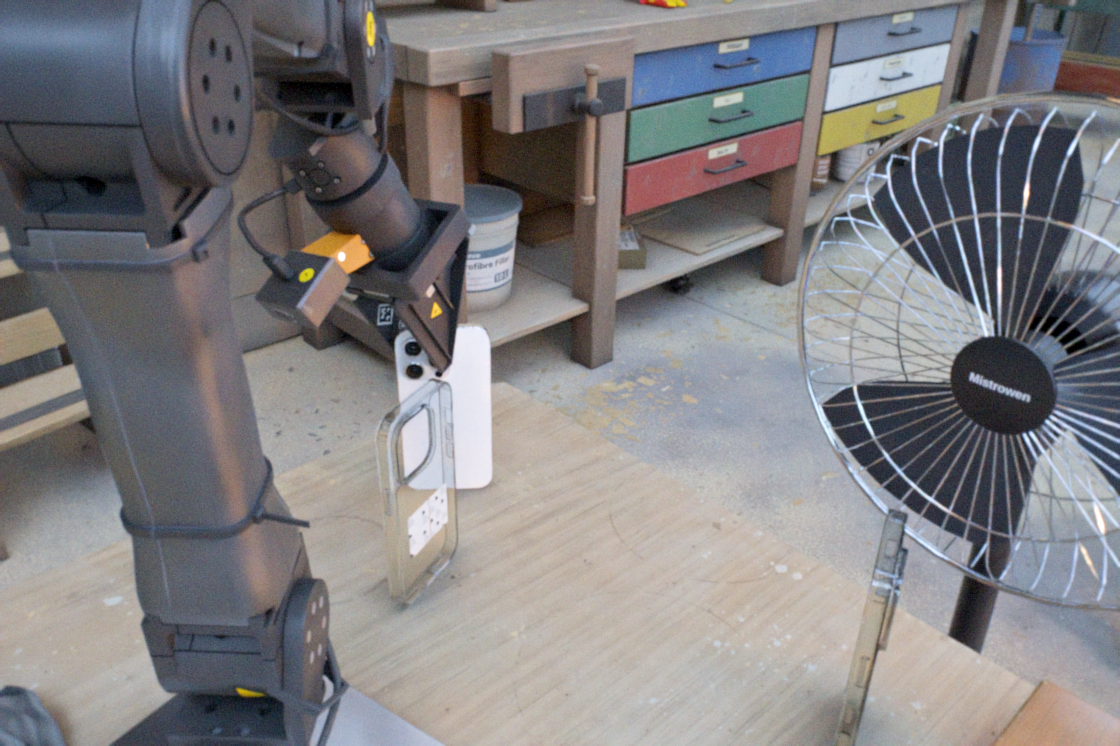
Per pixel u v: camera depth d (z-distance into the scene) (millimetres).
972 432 735
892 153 3701
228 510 376
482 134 2648
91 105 272
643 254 2601
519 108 1781
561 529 722
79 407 1803
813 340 2675
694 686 587
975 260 735
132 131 276
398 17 2085
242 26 316
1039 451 783
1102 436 691
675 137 2370
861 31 2776
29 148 281
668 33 2157
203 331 333
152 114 273
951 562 834
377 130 622
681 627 632
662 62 2235
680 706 573
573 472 790
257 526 395
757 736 554
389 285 616
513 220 2297
